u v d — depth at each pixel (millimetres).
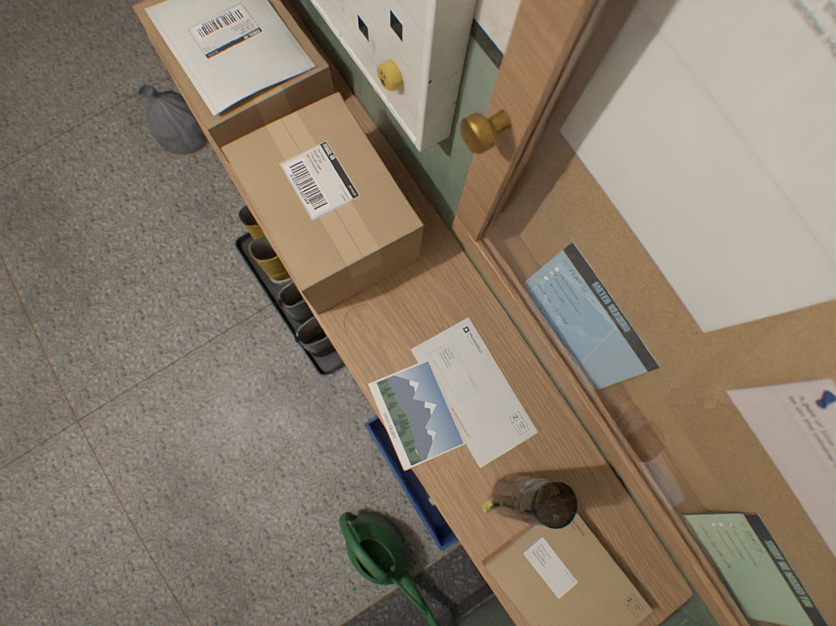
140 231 1673
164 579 1457
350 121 712
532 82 298
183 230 1687
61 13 1822
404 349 812
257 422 1583
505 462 790
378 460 1594
